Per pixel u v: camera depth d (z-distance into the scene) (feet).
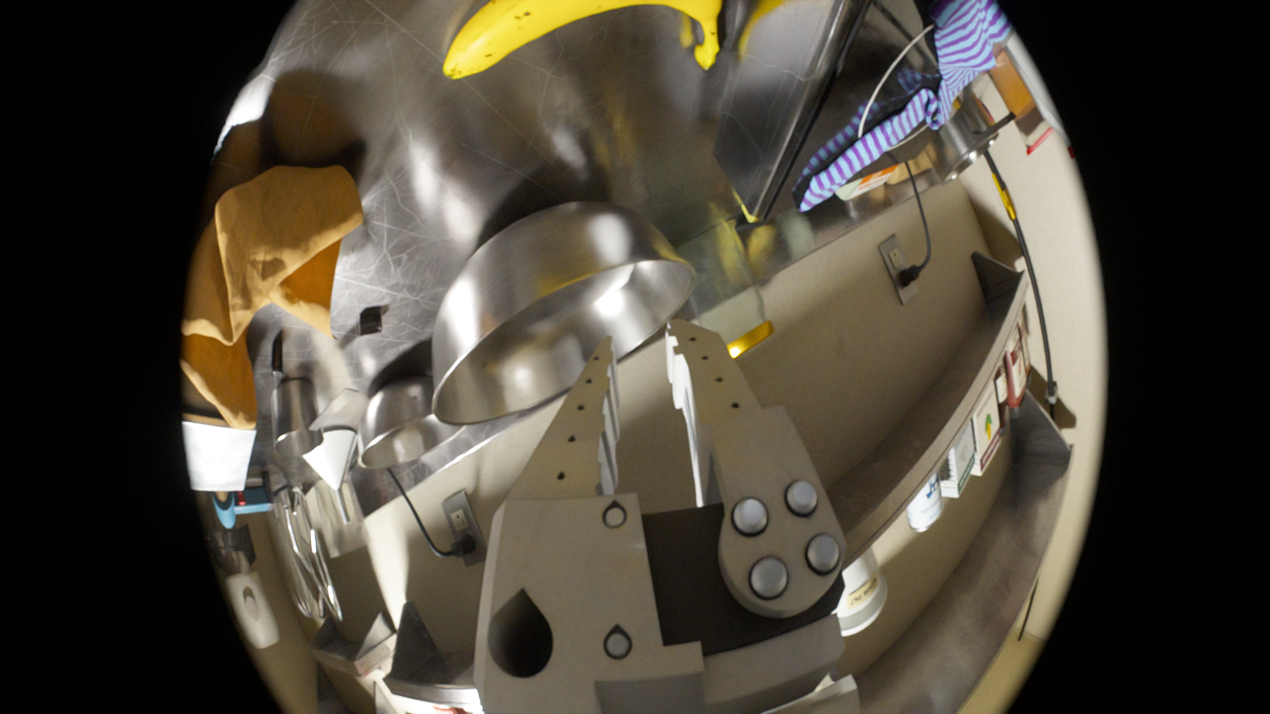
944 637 0.953
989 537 1.179
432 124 0.426
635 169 0.932
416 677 1.175
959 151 0.843
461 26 0.290
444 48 0.306
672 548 0.177
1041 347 1.022
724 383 0.284
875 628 1.419
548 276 0.617
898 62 0.304
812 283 1.674
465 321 0.624
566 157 0.743
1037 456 0.970
